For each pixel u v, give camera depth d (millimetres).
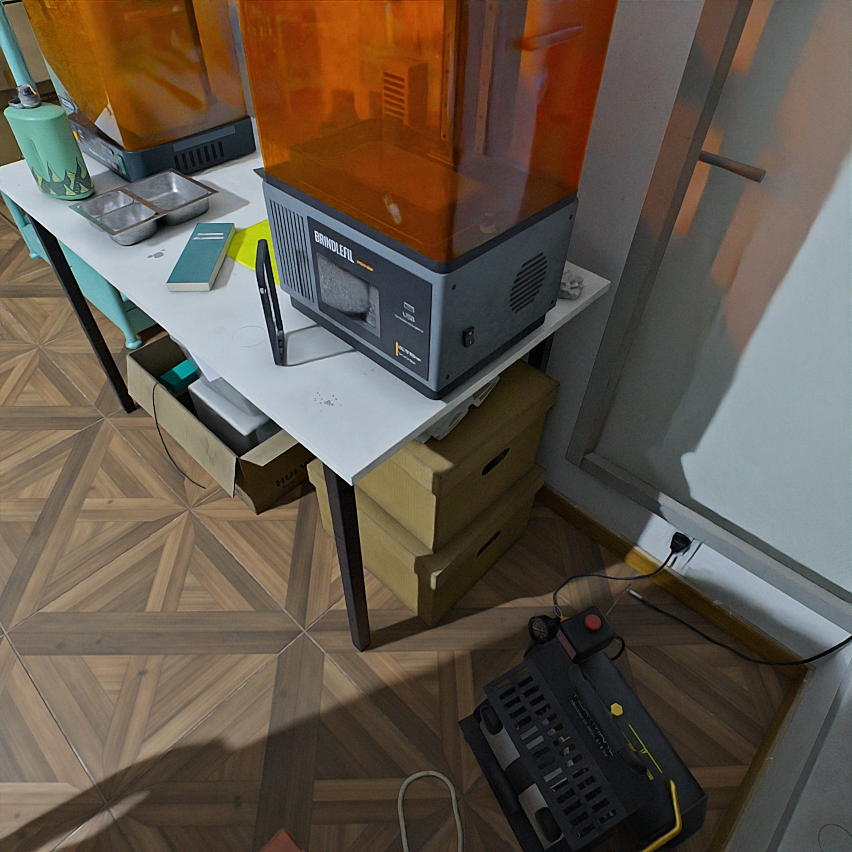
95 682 1226
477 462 1032
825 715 999
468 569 1287
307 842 1047
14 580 1379
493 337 791
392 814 1081
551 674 993
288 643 1297
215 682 1235
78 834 1042
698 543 1254
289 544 1469
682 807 920
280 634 1311
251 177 1256
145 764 1124
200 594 1370
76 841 1035
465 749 1160
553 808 887
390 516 1215
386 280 699
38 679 1226
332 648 1292
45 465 1617
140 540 1464
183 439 1509
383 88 815
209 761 1132
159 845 1036
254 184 1233
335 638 1308
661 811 923
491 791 1111
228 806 1081
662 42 802
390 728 1183
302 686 1235
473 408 1067
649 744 983
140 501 1544
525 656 1149
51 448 1659
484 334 767
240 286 977
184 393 1652
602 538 1472
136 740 1153
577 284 961
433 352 713
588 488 1426
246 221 1125
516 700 1008
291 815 1075
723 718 1210
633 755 853
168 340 1660
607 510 1420
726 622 1318
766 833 900
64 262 1390
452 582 1251
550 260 795
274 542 1471
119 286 977
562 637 1039
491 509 1234
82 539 1461
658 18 789
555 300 878
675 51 797
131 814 1067
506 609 1366
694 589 1337
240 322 910
